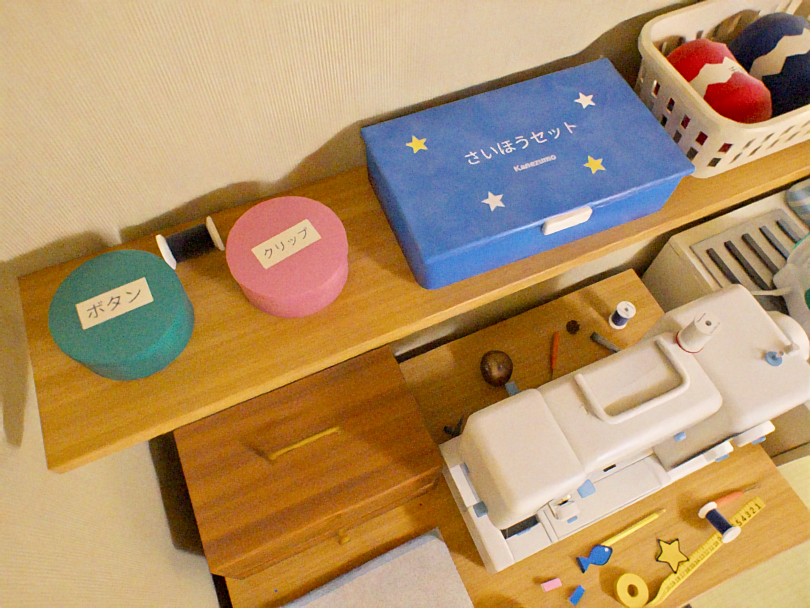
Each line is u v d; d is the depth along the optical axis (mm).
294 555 839
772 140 532
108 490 596
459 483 811
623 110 514
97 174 442
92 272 447
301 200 483
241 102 443
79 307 432
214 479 734
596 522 872
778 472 912
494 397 959
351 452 753
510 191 470
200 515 714
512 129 501
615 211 495
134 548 606
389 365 810
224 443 755
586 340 1010
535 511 672
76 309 432
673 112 534
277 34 409
